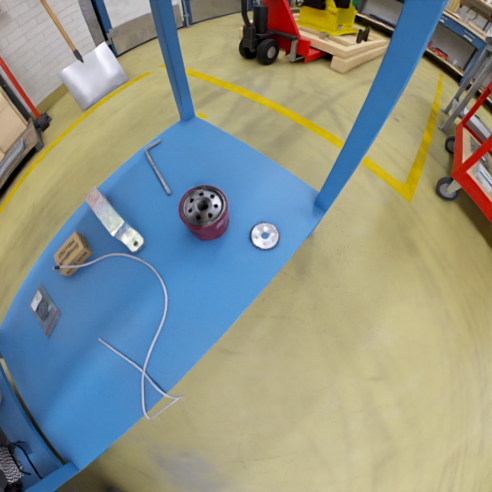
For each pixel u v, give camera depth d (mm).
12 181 805
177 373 380
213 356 553
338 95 968
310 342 567
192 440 457
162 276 450
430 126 947
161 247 473
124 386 362
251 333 577
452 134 955
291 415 492
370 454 416
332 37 1069
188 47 1227
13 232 680
